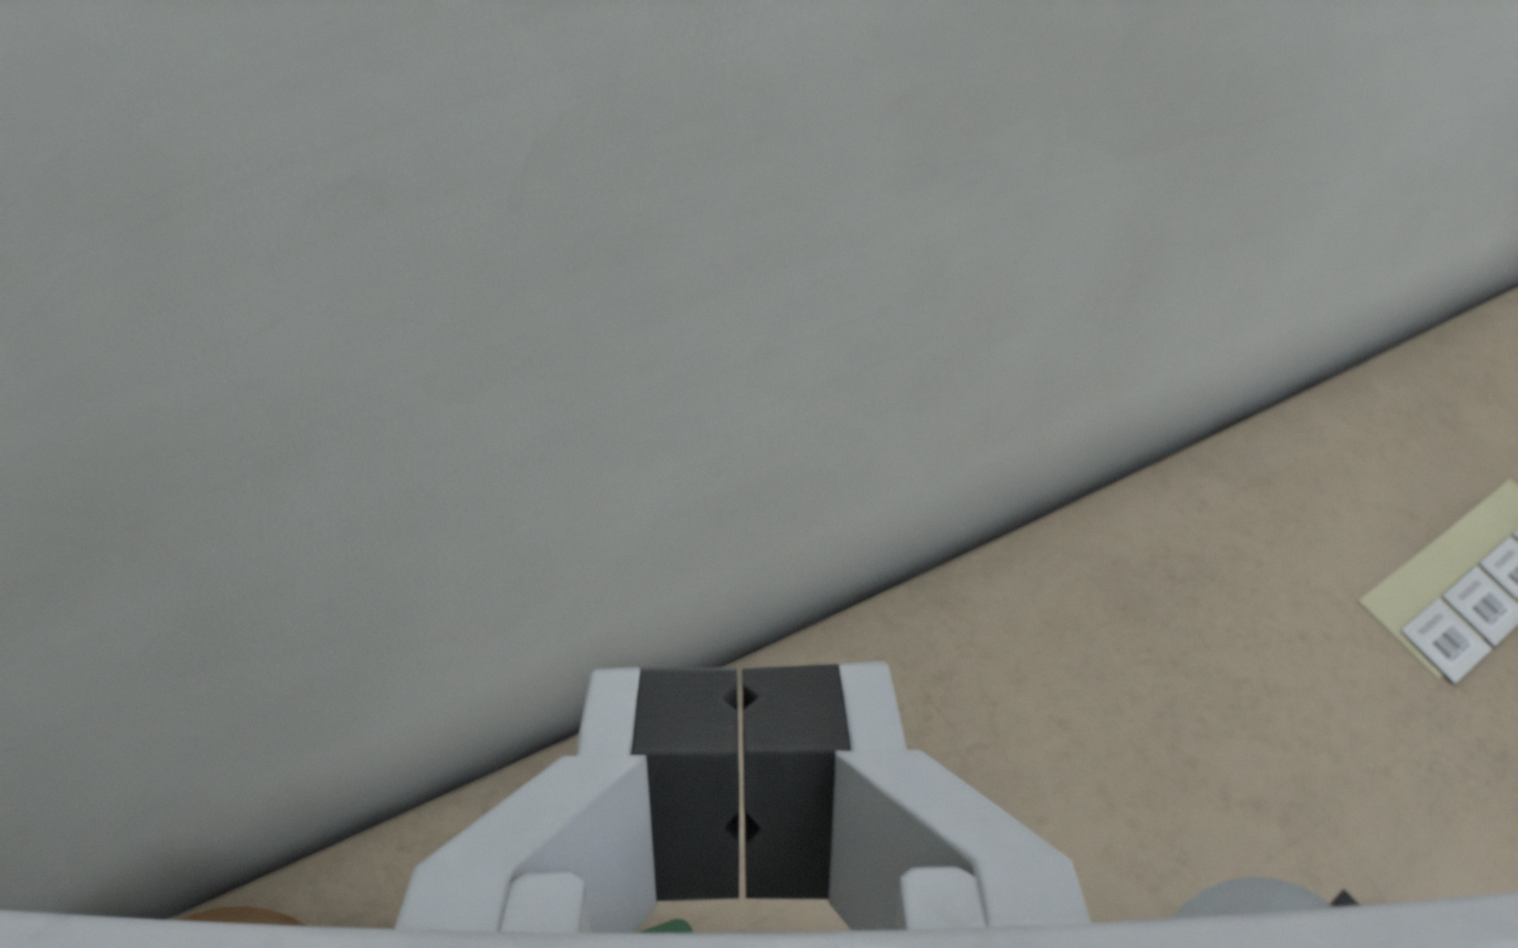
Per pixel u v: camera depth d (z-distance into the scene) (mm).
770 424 467
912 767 98
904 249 425
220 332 342
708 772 105
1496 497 532
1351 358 625
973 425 520
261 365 356
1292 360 596
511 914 87
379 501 416
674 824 109
